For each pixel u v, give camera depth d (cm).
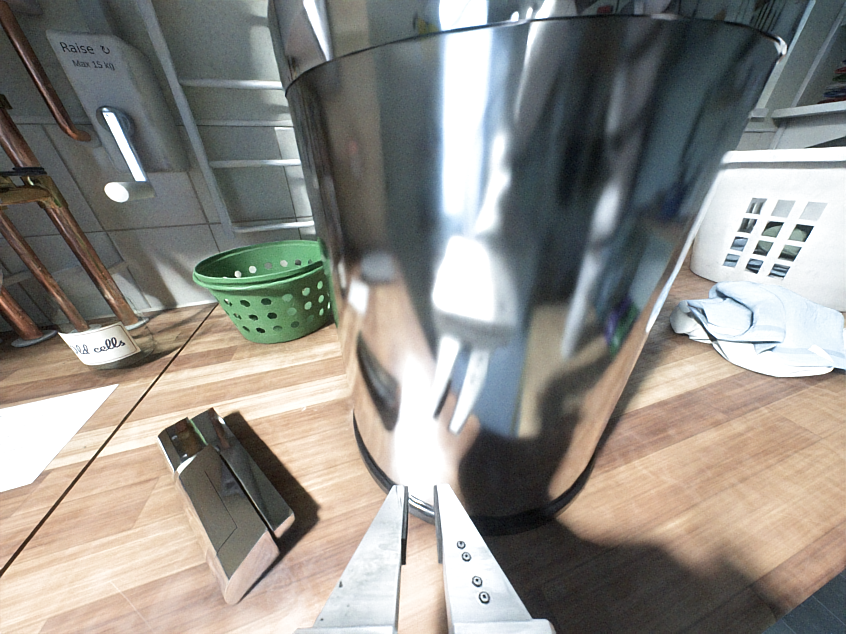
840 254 41.9
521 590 16.9
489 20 6.7
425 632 15.4
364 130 9.3
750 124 77.6
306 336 42.8
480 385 12.8
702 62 7.3
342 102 9.3
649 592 16.7
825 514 20.0
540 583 17.1
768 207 47.2
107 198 43.2
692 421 27.4
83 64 31.9
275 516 18.9
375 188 10.1
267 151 46.7
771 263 49.0
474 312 10.9
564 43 6.8
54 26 34.4
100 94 33.3
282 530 18.7
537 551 18.5
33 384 34.5
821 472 22.7
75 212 42.8
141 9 33.6
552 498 19.0
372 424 19.1
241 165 43.8
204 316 49.5
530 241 9.3
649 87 7.3
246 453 23.1
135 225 45.8
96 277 41.8
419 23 7.1
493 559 10.2
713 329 37.3
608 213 8.9
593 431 16.5
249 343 41.5
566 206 8.7
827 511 20.2
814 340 33.5
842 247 41.5
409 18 7.2
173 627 15.8
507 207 8.8
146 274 49.4
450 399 13.7
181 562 18.5
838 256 42.1
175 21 37.2
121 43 32.4
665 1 6.4
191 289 52.8
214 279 33.6
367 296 13.0
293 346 40.5
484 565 9.9
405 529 11.7
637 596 16.5
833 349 32.6
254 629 15.7
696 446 25.0
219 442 24.1
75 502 22.0
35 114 37.1
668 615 15.8
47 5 33.5
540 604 16.3
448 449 15.7
